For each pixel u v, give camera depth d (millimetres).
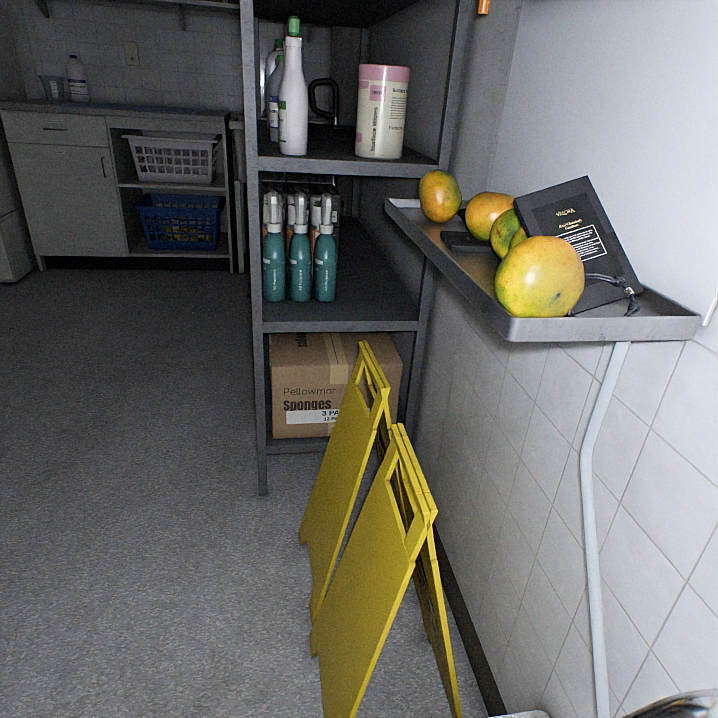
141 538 1331
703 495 490
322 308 1342
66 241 2941
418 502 685
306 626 1145
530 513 820
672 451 526
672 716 180
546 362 762
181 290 2895
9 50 2793
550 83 725
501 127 877
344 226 2160
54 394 1891
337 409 1434
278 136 1227
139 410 1836
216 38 3094
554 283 431
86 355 2164
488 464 975
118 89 3134
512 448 876
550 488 759
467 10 1001
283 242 1314
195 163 3391
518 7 826
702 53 473
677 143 503
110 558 1271
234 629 1128
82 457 1594
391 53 1687
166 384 2003
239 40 3119
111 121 2714
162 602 1174
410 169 1128
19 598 1160
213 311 2663
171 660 1059
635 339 473
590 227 505
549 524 764
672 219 511
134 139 2826
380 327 1302
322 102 3354
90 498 1444
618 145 587
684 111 494
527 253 433
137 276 3047
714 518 478
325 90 3324
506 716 763
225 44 3116
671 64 509
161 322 2502
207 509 1436
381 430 1084
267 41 3145
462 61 1042
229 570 1262
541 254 429
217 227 3200
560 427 729
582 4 649
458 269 562
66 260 3059
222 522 1397
